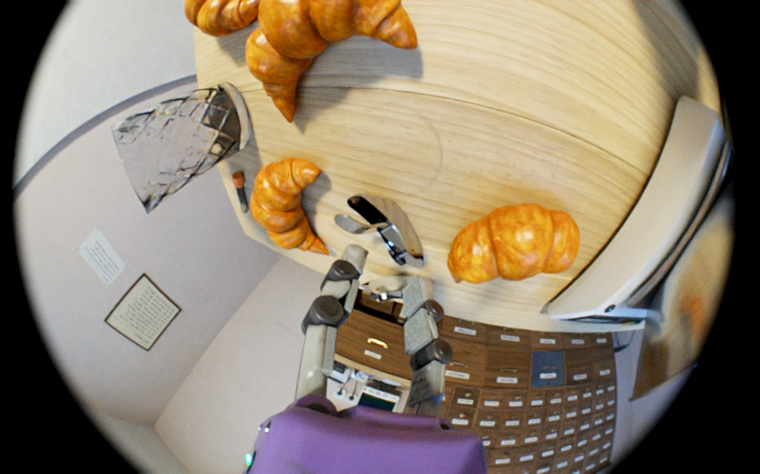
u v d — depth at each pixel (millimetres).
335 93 151
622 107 65
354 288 86
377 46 121
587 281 124
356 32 99
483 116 122
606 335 781
